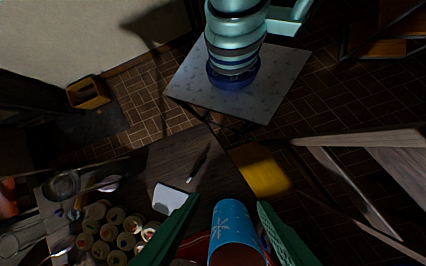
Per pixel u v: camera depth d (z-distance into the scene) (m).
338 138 0.199
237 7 0.154
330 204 0.344
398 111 0.875
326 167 0.271
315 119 0.954
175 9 0.951
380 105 0.898
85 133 1.279
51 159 1.300
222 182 0.286
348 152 0.888
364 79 0.940
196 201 0.101
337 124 0.925
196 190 0.293
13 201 0.742
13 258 0.889
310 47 1.041
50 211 0.349
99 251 0.289
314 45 1.038
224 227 0.185
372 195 0.830
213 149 0.301
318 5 0.632
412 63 0.904
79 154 1.259
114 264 0.280
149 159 0.324
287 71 0.332
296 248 0.056
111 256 0.283
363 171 0.857
